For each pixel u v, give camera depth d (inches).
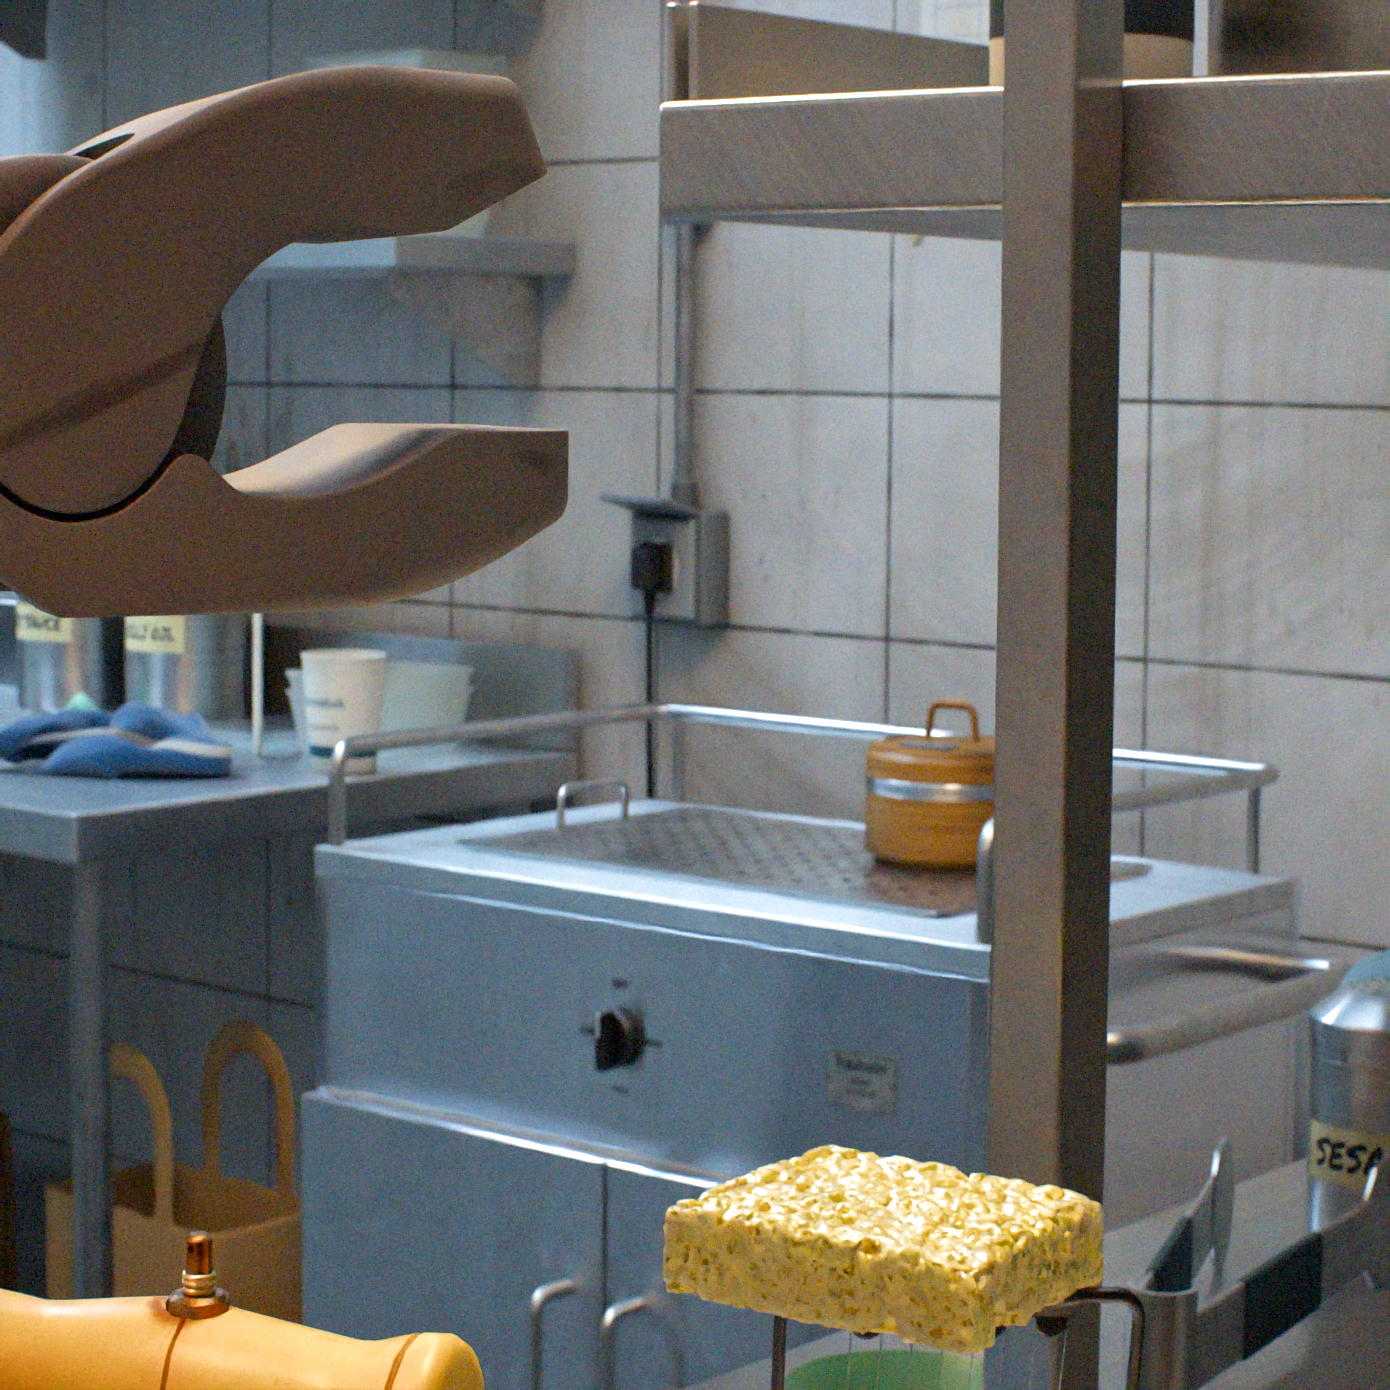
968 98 36.41
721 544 130.26
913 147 36.93
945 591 124.11
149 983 155.31
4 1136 152.11
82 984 117.51
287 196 22.83
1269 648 115.14
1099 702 35.28
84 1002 117.55
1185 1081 105.54
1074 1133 35.38
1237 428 115.50
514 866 110.84
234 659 143.45
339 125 23.02
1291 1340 47.77
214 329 23.14
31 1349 20.58
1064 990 35.07
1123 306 118.30
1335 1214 52.54
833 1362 43.49
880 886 105.85
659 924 104.53
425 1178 110.90
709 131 38.84
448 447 23.65
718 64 39.58
